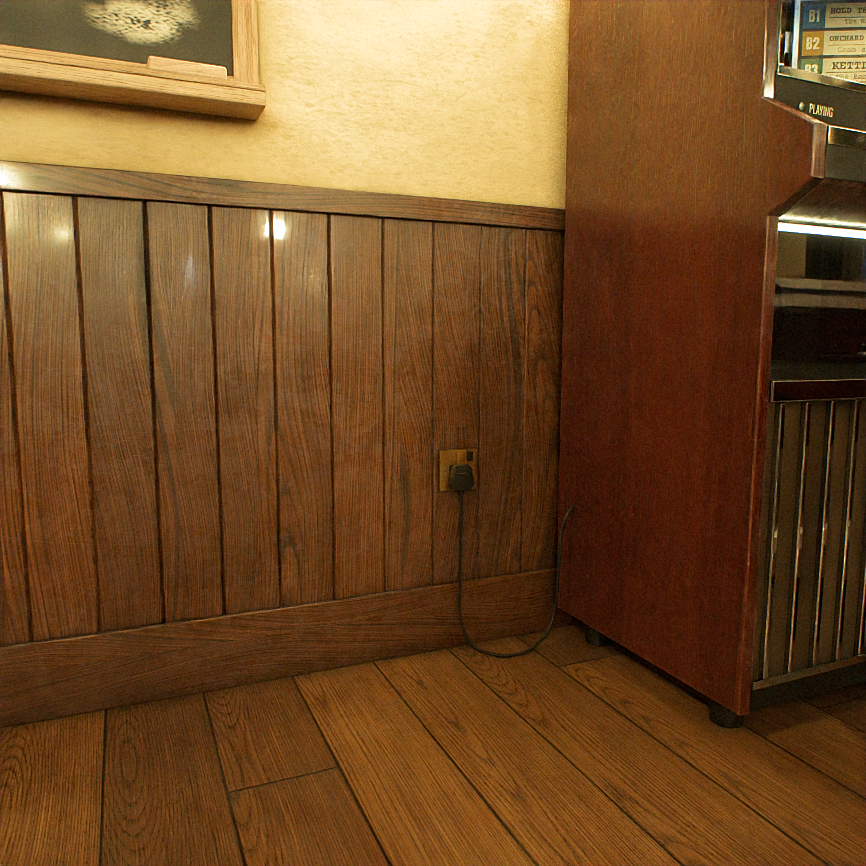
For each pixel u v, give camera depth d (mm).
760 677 1134
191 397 1260
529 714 1240
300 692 1318
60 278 1159
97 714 1236
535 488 1565
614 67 1313
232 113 1209
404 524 1451
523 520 1563
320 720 1220
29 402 1162
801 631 1169
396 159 1357
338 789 1029
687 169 1159
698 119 1132
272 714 1239
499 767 1084
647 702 1281
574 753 1121
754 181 1039
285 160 1276
